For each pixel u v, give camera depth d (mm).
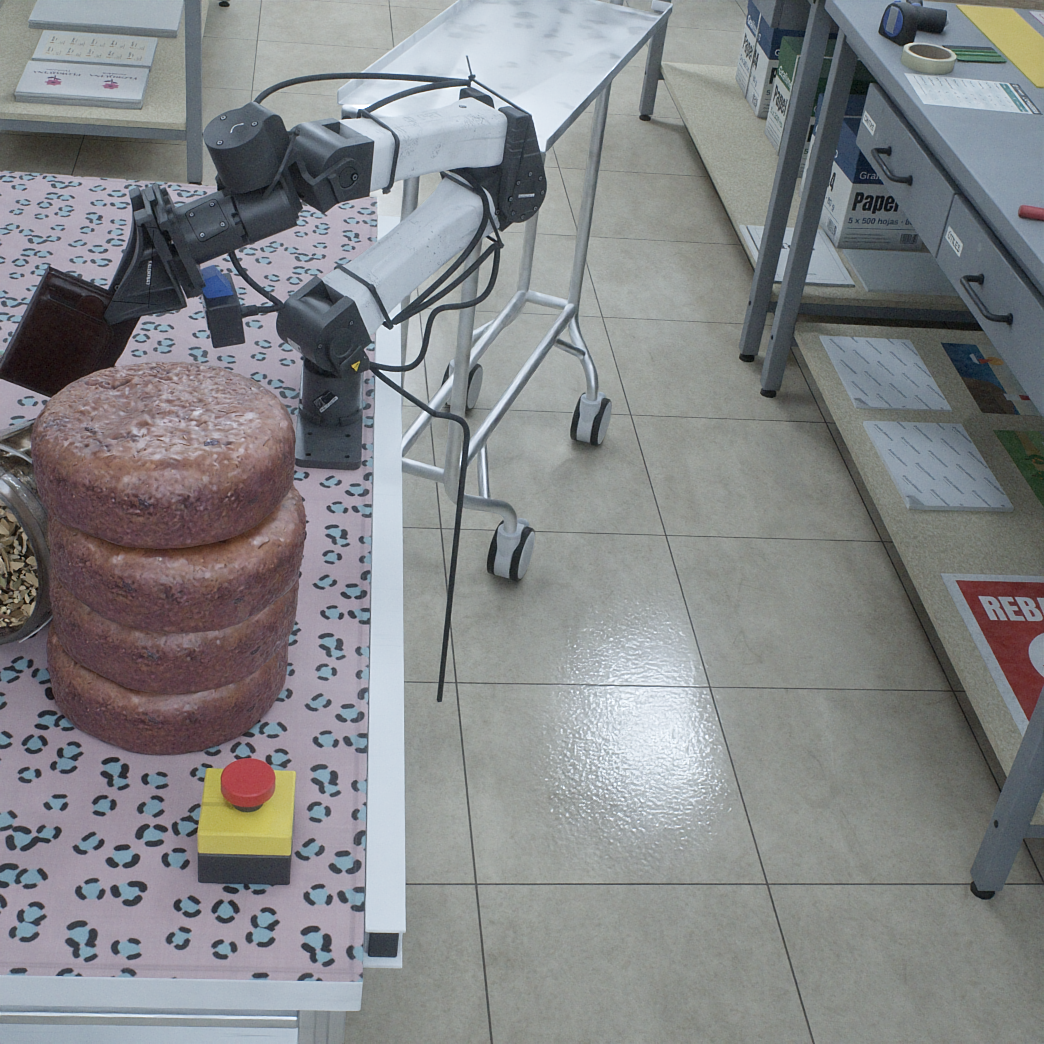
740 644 2895
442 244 1675
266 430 1199
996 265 2413
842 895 2423
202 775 1269
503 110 1639
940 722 2775
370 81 2489
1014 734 2493
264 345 1834
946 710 2803
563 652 2825
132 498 1139
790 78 4283
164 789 1253
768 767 2637
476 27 2752
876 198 3847
